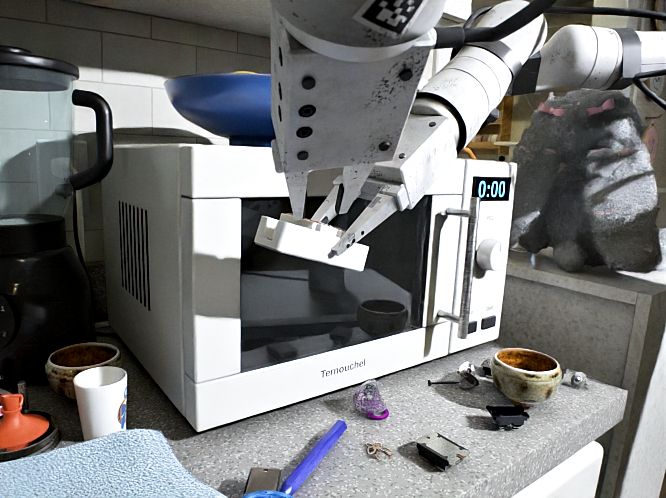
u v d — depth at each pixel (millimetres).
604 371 673
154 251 487
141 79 755
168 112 789
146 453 385
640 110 1850
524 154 749
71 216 729
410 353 592
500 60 487
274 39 223
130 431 408
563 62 541
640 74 532
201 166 394
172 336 464
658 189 2081
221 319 429
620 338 652
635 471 702
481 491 405
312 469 402
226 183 410
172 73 782
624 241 631
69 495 335
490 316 681
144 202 502
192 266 406
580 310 695
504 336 803
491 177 627
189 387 438
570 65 537
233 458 423
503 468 422
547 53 564
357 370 542
